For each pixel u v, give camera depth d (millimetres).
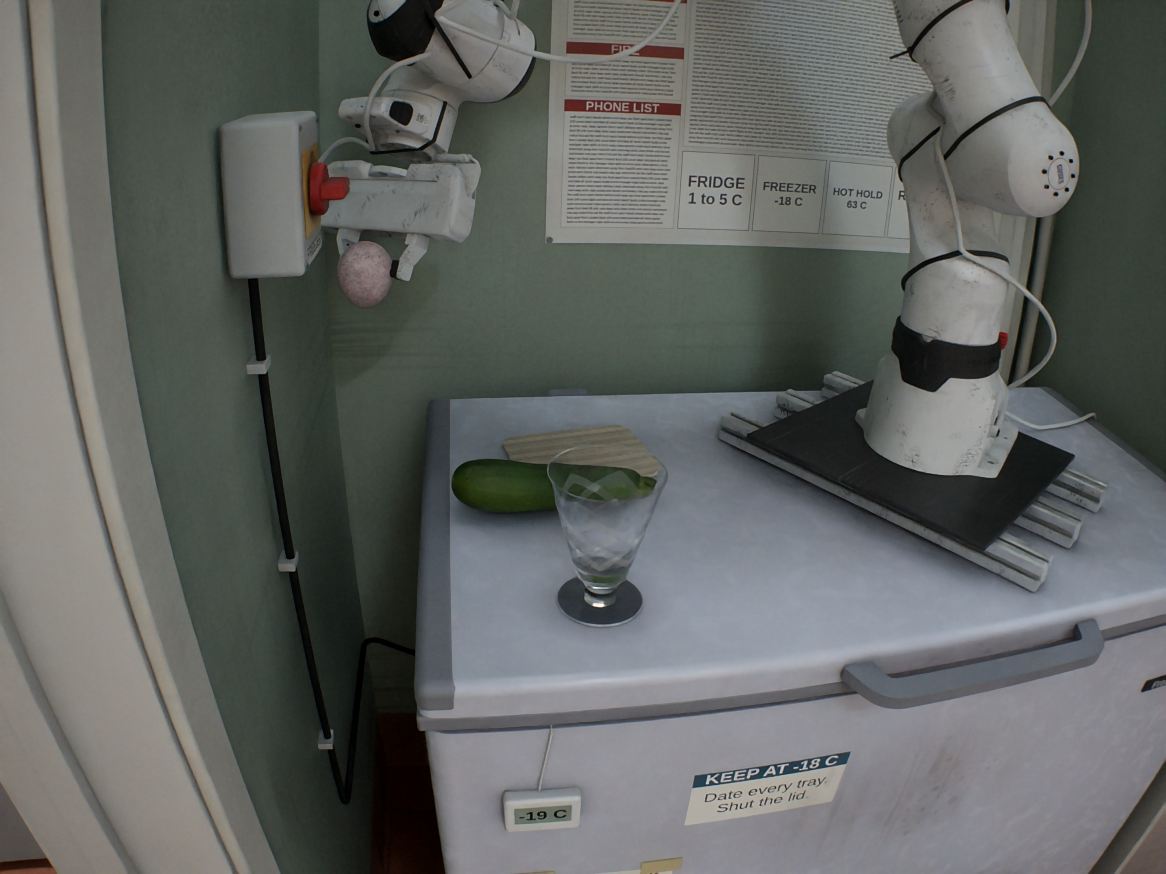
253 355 663
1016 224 1144
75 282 305
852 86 1048
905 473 814
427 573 697
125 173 377
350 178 843
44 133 274
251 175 549
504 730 606
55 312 306
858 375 1251
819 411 949
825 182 1106
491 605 662
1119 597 669
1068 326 1174
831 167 1097
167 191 446
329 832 840
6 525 342
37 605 364
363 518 1235
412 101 782
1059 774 791
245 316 646
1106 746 789
